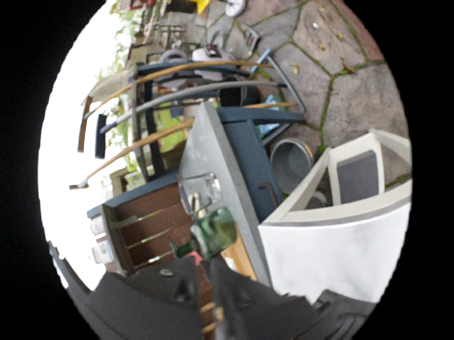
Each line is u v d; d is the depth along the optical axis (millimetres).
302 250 128
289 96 777
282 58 690
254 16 655
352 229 68
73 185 213
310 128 720
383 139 128
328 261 93
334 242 88
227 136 324
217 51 906
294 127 828
